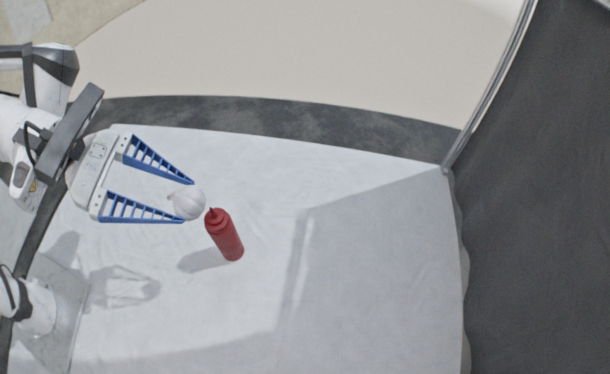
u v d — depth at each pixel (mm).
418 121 2063
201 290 534
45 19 2628
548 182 323
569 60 235
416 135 1954
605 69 147
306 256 594
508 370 295
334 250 604
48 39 2955
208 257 582
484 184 564
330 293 544
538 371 218
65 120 181
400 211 670
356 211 668
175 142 798
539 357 233
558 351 196
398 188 714
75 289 474
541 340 245
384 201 688
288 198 685
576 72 224
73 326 415
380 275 568
